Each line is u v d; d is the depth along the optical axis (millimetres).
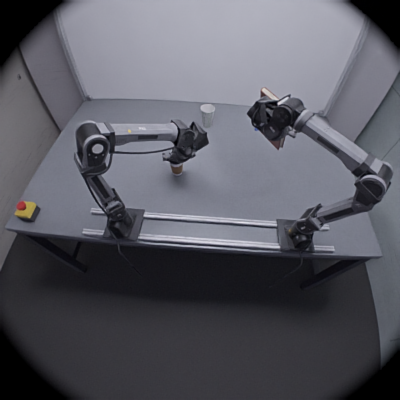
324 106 1306
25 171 1602
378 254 815
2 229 1408
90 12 917
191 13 937
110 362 1145
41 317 1246
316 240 845
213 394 1082
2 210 1401
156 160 1054
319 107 1316
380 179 431
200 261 1522
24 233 867
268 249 817
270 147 1140
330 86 1189
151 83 1261
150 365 1153
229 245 805
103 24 975
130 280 1427
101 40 1046
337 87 1163
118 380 1094
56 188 938
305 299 1395
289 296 1406
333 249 803
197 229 853
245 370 1157
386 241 1353
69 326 1236
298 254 813
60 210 875
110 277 1430
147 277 1444
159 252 1547
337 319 1320
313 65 1100
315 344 1237
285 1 856
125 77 1230
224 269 1496
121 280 1424
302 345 1235
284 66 1124
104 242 833
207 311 1340
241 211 908
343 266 994
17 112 1429
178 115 1266
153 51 1100
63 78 1401
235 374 1144
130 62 1153
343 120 1505
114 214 681
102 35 1023
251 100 1320
